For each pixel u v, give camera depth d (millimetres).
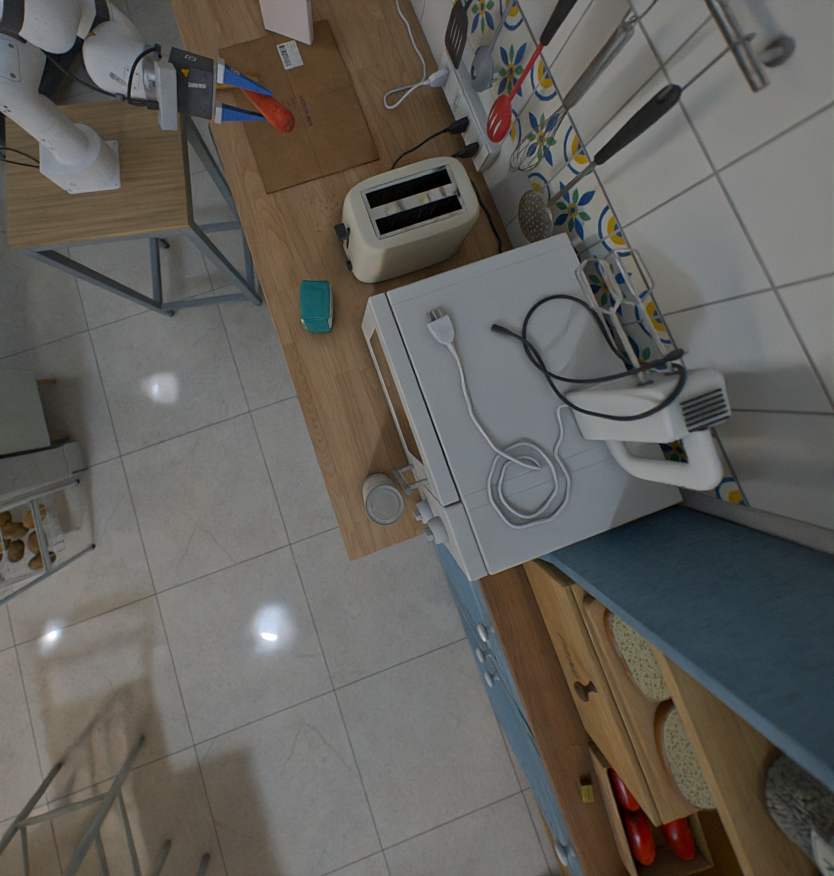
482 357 587
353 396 843
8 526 1427
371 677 1531
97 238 913
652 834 706
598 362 588
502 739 1507
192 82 611
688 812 548
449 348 577
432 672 1536
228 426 1658
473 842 1457
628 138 462
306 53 954
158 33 1921
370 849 1449
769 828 409
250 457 1642
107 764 1475
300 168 911
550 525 554
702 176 453
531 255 611
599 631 579
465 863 1447
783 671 346
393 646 1547
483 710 1520
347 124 929
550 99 638
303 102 935
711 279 482
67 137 788
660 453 571
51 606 1549
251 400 1675
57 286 1733
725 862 705
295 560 1587
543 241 614
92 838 1165
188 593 1563
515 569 770
